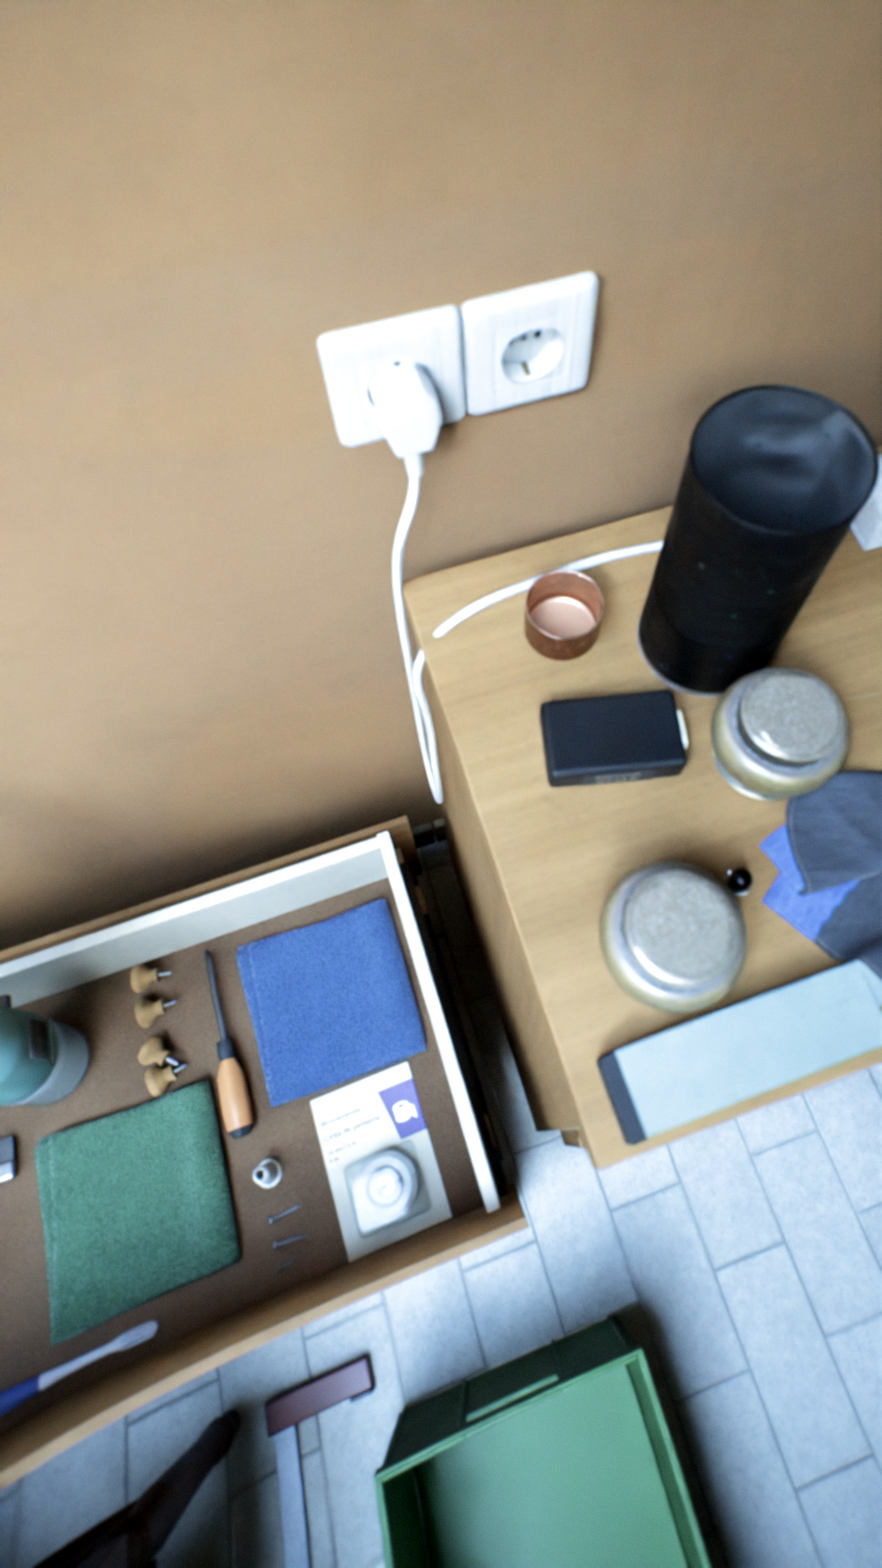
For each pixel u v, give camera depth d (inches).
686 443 28.30
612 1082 20.93
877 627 27.08
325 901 41.37
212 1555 42.00
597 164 18.95
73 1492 42.81
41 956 35.77
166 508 23.42
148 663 29.18
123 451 21.39
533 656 26.50
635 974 20.62
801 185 21.20
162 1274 35.10
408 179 17.87
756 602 21.37
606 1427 43.25
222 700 32.68
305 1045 38.46
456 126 17.30
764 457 22.54
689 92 18.31
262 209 17.45
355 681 34.64
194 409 20.97
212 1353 28.69
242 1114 36.86
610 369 24.29
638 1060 21.15
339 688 34.72
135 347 19.12
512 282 20.78
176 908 36.60
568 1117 26.55
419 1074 38.41
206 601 27.32
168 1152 36.73
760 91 18.83
